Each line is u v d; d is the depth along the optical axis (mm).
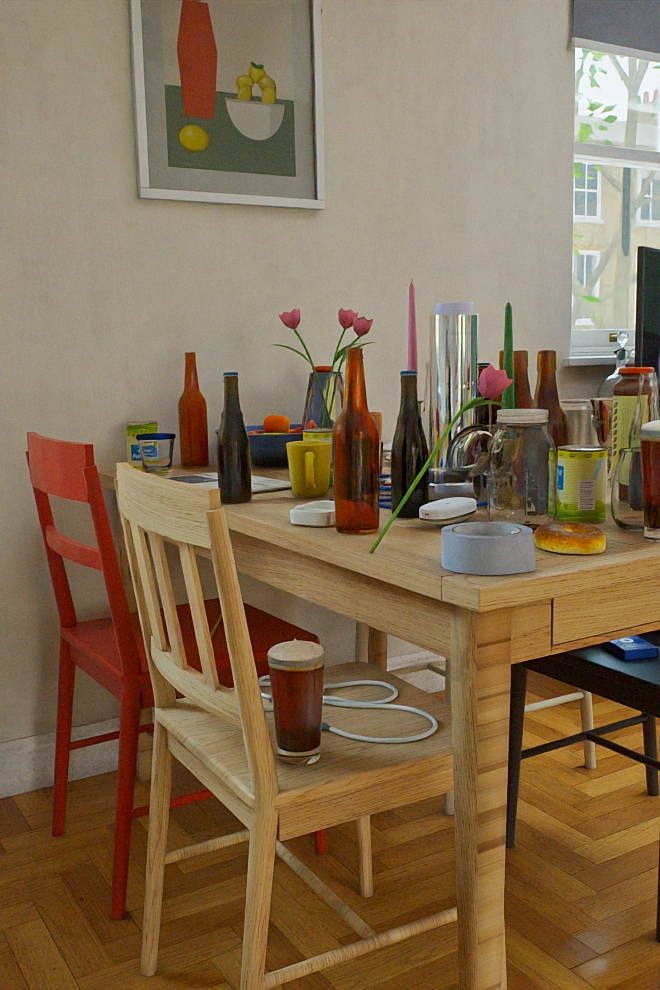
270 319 2499
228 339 2445
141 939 1709
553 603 1233
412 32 2616
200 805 2212
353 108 2551
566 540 1248
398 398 2733
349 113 2547
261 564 1674
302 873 1546
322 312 2575
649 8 3028
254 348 2485
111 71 2218
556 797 2213
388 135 2615
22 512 2231
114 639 1944
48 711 2318
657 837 2023
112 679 1816
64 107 2174
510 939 1686
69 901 1833
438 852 1982
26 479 2227
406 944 1678
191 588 1261
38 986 1588
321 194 2507
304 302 2543
